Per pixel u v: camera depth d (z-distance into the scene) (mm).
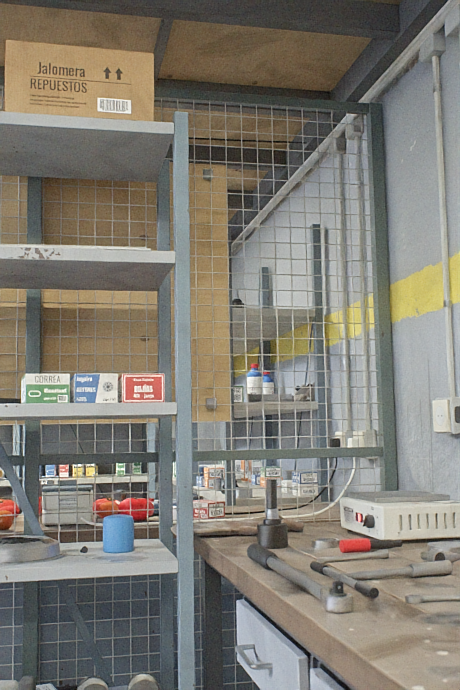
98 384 1854
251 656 1513
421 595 1181
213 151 3451
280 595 1249
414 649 929
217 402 2385
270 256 3959
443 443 2158
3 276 2000
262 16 2241
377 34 2340
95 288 2187
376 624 1051
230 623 2340
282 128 3282
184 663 1785
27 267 1899
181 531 1817
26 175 2205
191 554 1816
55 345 2303
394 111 2489
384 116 2567
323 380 3055
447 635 989
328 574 1386
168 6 2184
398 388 2448
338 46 2590
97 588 2272
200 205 2444
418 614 1104
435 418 2097
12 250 1808
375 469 2623
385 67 2532
